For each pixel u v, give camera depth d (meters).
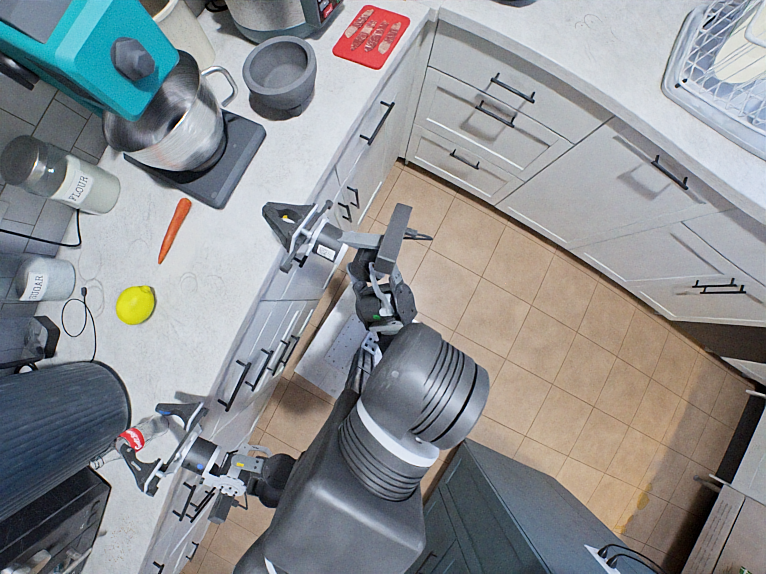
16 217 0.400
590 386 1.383
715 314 0.987
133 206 0.515
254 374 0.818
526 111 0.715
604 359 1.388
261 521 1.371
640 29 0.522
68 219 0.510
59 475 0.315
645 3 0.525
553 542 0.695
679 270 0.913
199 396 0.497
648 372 1.380
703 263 0.794
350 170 0.720
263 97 0.431
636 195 0.750
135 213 0.514
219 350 0.500
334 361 0.936
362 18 0.514
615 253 1.097
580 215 1.017
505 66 0.616
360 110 0.519
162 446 0.493
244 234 0.509
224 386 0.610
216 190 0.478
